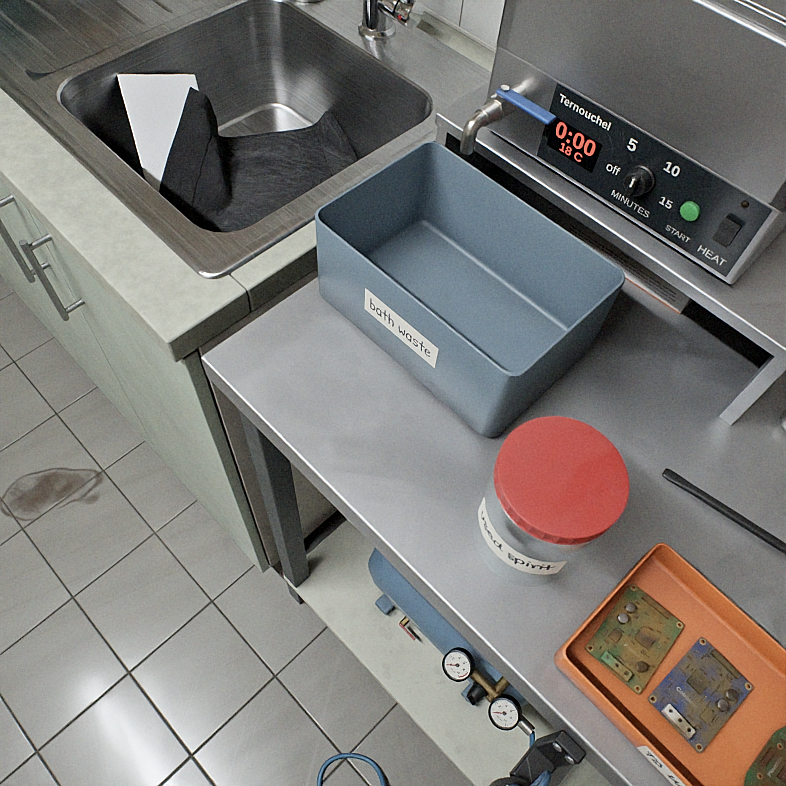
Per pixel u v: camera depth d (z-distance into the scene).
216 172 0.974
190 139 0.954
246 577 1.436
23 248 0.823
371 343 0.669
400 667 1.236
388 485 0.591
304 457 0.601
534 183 0.634
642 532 0.581
